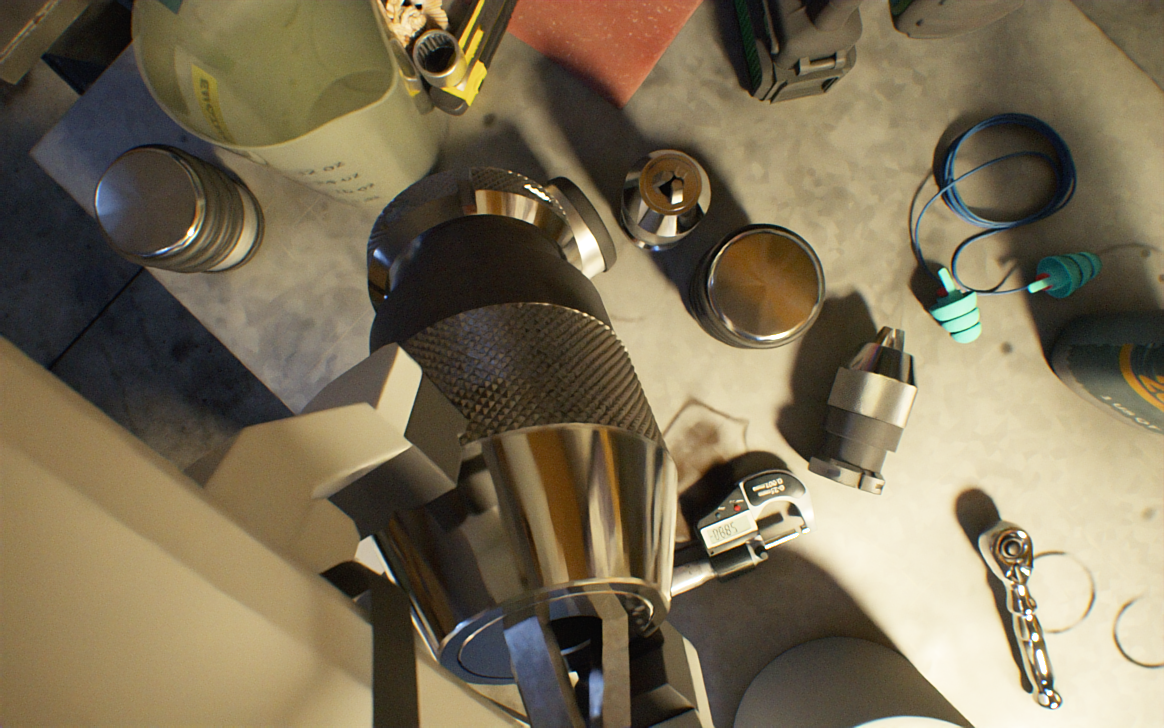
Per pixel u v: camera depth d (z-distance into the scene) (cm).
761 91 44.2
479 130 46.6
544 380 10.0
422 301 11.6
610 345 11.7
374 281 14.4
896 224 46.5
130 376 137.9
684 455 46.9
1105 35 46.0
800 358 46.8
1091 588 47.0
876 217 46.5
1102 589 47.0
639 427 10.3
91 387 138.0
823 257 46.6
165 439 138.1
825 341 46.7
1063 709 47.2
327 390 8.9
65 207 137.1
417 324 11.3
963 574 47.1
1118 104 46.1
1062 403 46.7
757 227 39.1
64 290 137.5
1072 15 46.0
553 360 10.3
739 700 47.4
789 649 47.2
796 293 38.5
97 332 137.7
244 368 137.6
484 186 13.8
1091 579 47.0
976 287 46.6
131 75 46.7
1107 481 46.8
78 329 137.7
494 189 13.7
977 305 46.6
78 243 137.3
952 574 47.1
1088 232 46.4
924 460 46.9
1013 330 46.6
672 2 46.1
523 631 9.0
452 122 46.6
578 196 40.0
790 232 39.1
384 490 7.9
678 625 47.3
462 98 45.3
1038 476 46.8
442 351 10.5
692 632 47.3
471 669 9.9
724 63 46.3
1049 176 46.3
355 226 46.8
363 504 8.0
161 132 46.8
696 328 46.8
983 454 46.8
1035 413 46.7
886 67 46.2
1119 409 43.9
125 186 38.6
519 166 46.6
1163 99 46.1
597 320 11.8
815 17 38.1
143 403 138.0
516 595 8.5
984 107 46.2
